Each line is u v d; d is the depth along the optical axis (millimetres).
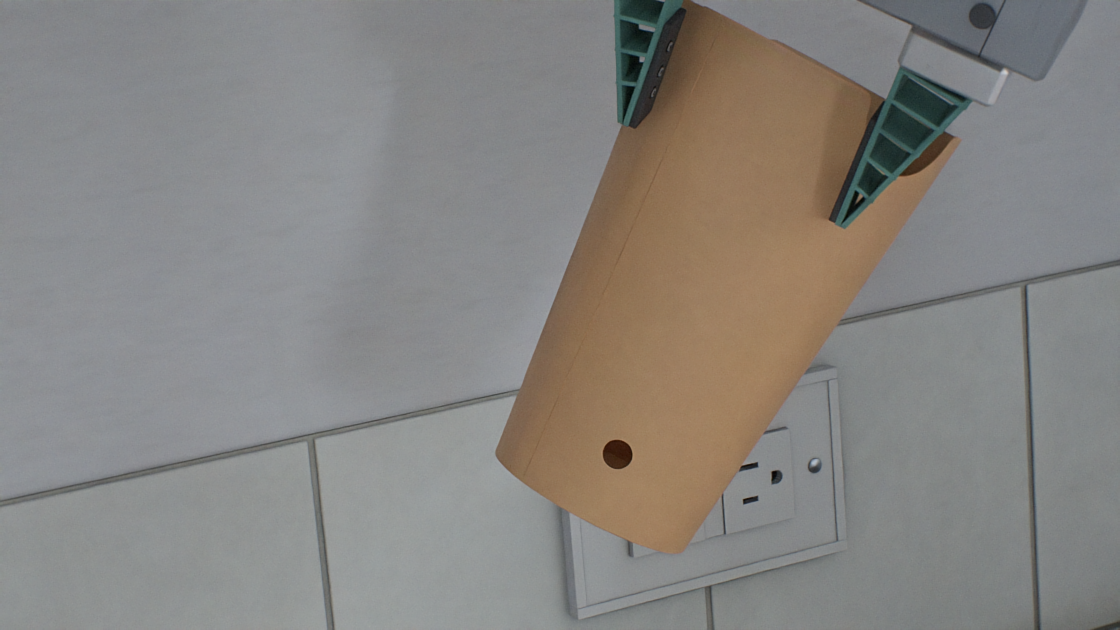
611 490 708
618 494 708
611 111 918
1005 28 621
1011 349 1016
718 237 691
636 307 700
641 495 709
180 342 858
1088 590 1056
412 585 911
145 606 865
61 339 838
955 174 993
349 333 886
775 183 686
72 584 851
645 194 700
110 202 838
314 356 881
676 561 954
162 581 866
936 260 996
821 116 682
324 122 868
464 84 890
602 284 706
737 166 687
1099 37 1014
